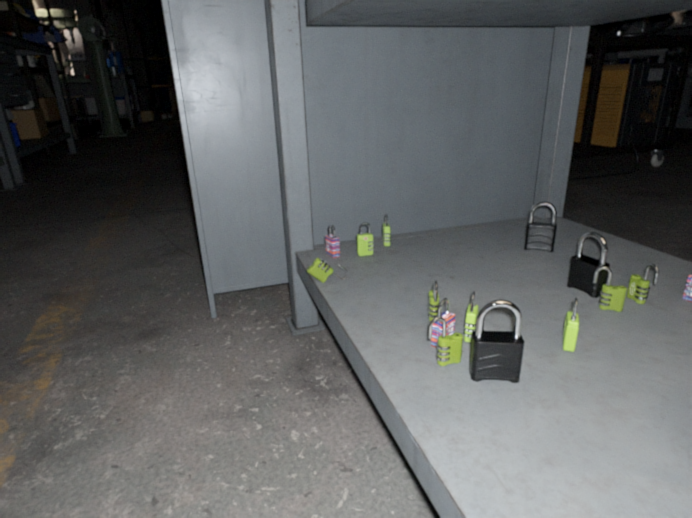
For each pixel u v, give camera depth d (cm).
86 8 526.4
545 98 111.3
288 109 81.2
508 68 105.6
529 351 55.5
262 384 80.6
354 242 96.3
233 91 89.4
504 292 71.0
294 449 66.0
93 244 157.4
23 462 65.2
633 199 192.0
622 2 63.8
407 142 104.1
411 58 97.9
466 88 104.1
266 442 67.4
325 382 80.6
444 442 41.9
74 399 78.2
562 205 107.7
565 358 53.8
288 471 62.2
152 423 72.0
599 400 46.7
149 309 109.5
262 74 89.9
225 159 93.2
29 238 166.2
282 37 77.0
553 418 44.4
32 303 114.6
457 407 46.4
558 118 99.5
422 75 99.9
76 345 94.9
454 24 82.8
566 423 43.8
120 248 152.5
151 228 173.4
